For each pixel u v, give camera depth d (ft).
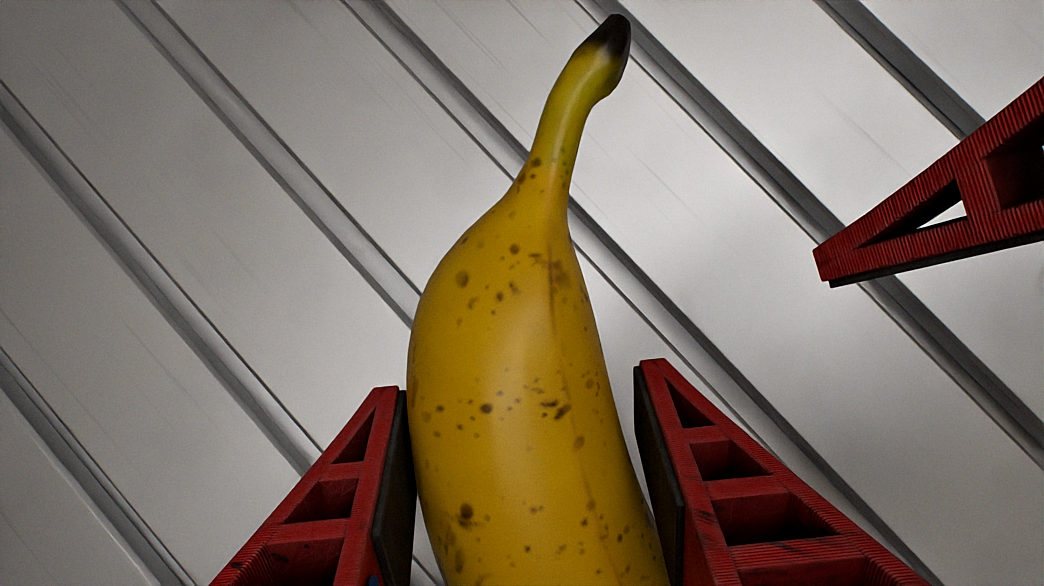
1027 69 0.790
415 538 0.765
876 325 0.769
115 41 0.836
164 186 0.816
